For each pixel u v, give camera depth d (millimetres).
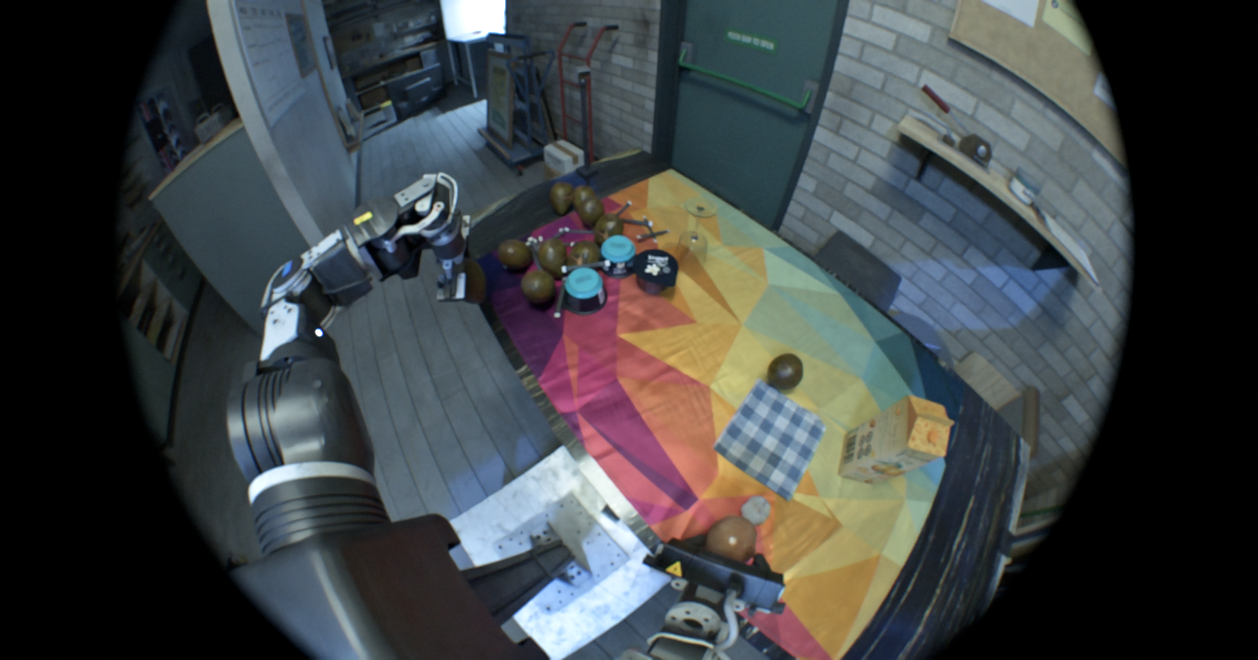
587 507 631
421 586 87
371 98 4233
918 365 565
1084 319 309
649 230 895
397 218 329
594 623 412
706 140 1791
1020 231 536
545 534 558
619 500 430
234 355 1100
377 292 1640
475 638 79
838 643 186
